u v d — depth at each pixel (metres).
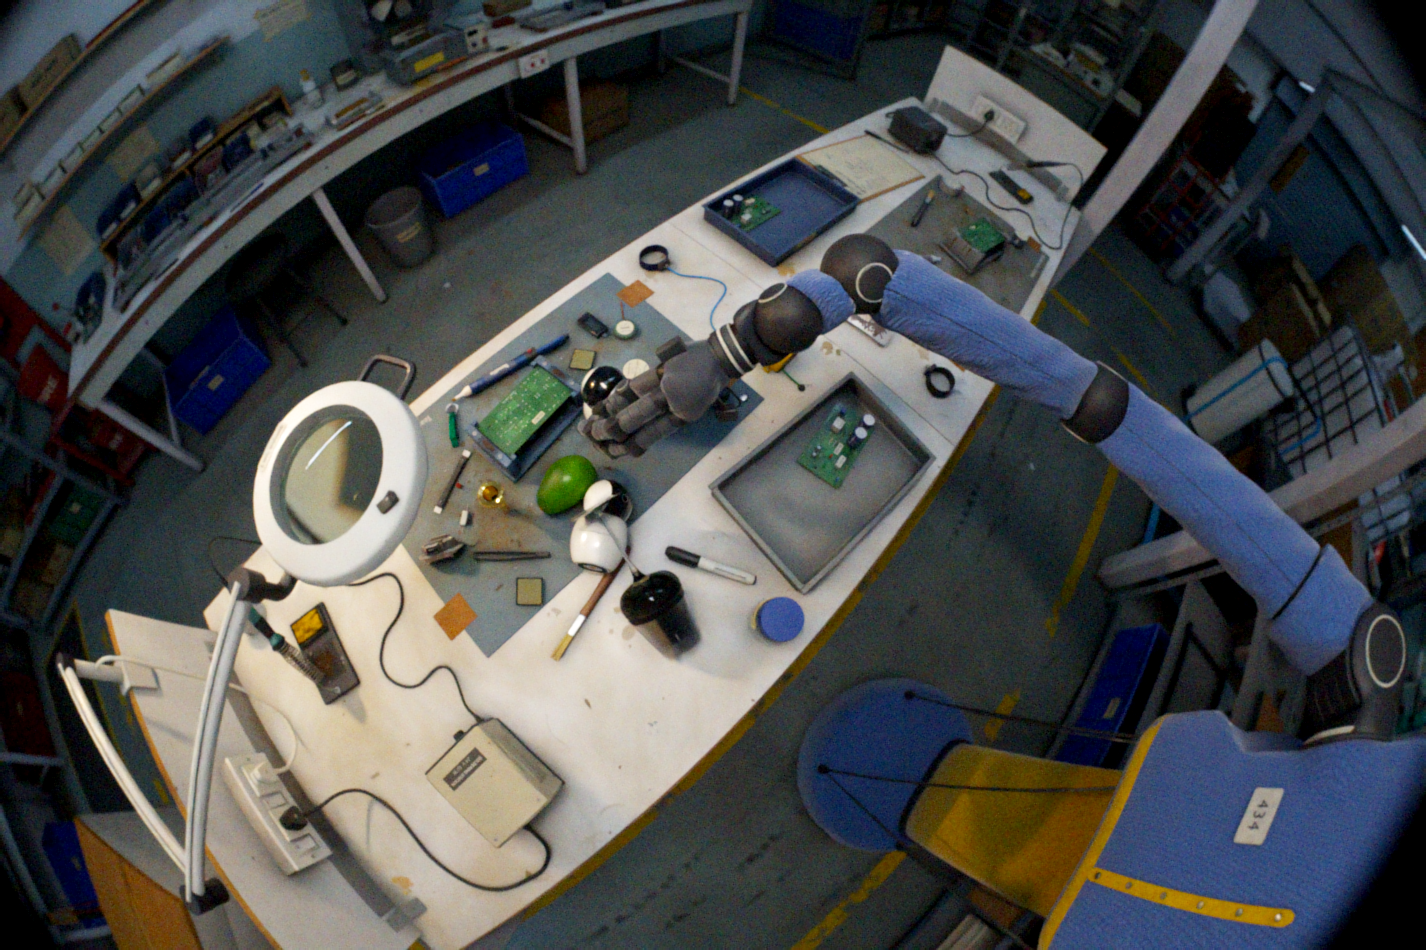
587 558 0.620
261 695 0.541
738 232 0.939
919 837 0.908
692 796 1.193
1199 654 0.932
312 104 1.248
